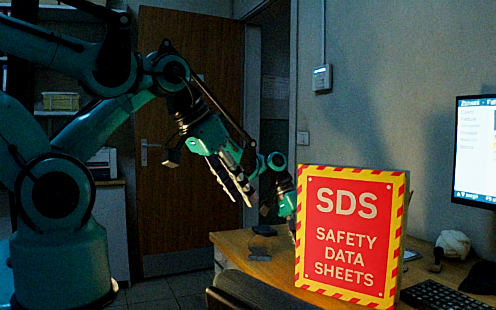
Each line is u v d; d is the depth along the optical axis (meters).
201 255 2.749
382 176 0.706
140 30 2.340
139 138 2.417
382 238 0.712
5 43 0.379
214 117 0.566
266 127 3.217
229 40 2.717
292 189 0.952
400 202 0.686
